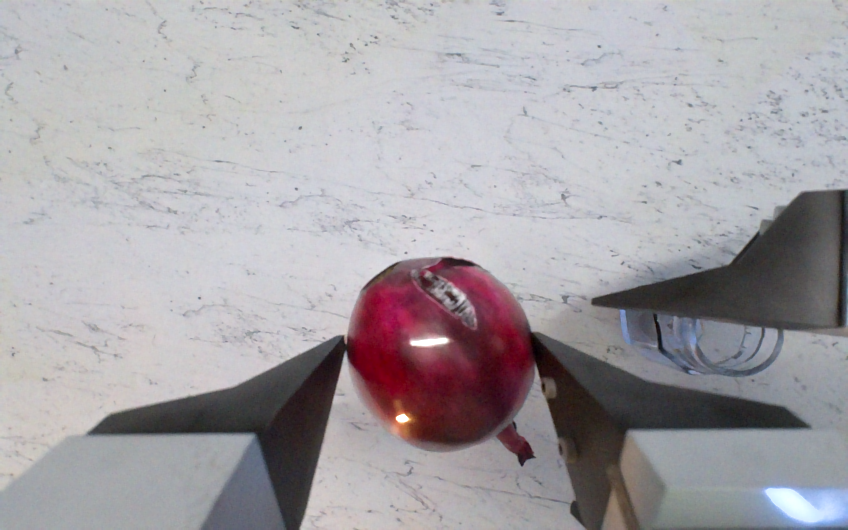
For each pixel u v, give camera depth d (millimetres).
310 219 250
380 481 235
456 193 243
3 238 267
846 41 229
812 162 226
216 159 258
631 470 62
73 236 263
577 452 85
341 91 254
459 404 101
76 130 268
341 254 246
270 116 257
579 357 99
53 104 271
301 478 84
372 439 237
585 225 235
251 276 250
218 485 55
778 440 60
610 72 240
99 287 259
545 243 236
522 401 115
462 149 244
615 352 228
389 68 252
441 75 249
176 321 252
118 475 57
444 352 100
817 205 92
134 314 255
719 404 71
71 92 270
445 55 249
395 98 250
